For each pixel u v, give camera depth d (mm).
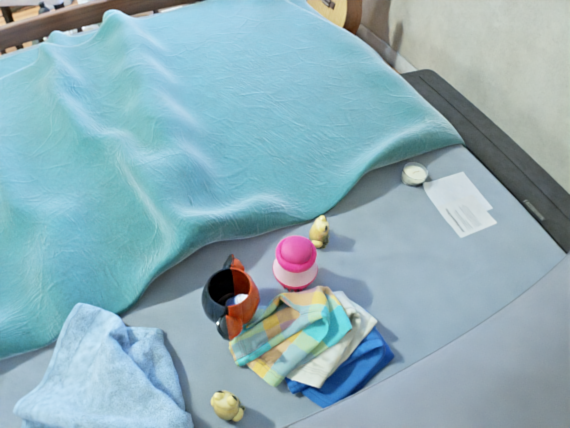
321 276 717
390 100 1038
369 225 792
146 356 573
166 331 640
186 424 509
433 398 462
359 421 466
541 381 459
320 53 1195
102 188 821
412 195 846
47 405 513
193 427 525
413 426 440
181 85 1054
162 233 732
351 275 720
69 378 566
